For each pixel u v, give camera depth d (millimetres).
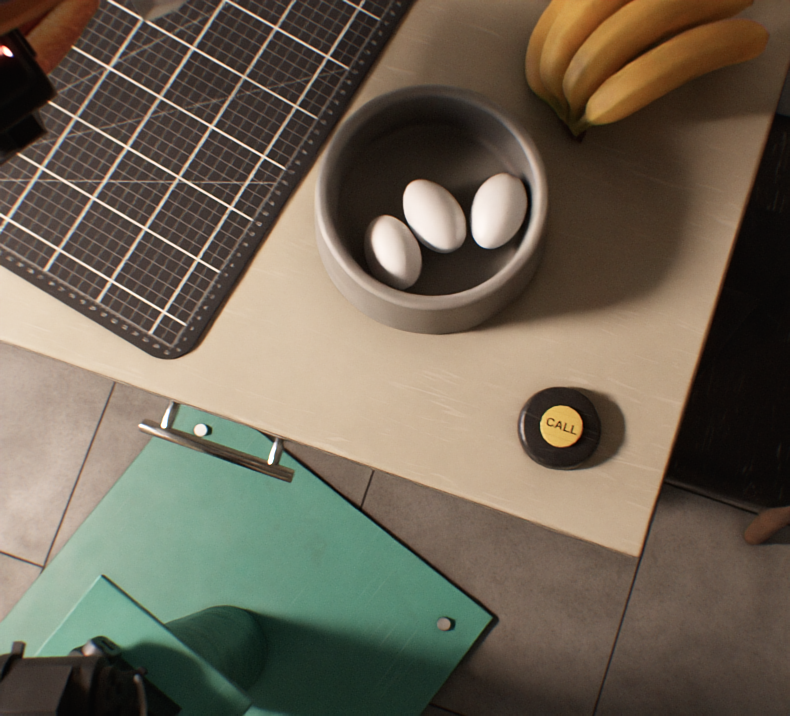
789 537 1582
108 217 894
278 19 921
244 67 915
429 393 873
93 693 799
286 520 1577
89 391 1622
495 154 885
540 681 1551
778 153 1199
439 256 872
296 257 891
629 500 858
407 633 1551
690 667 1553
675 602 1568
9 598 1574
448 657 1545
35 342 881
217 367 877
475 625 1552
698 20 849
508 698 1548
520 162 854
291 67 914
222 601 1559
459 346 879
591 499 858
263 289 887
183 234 892
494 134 863
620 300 884
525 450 858
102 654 907
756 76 914
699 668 1553
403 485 1597
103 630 972
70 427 1613
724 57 838
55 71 915
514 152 856
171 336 878
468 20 924
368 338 880
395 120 867
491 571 1576
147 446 1595
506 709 1545
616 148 905
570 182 900
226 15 922
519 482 861
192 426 1600
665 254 890
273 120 907
